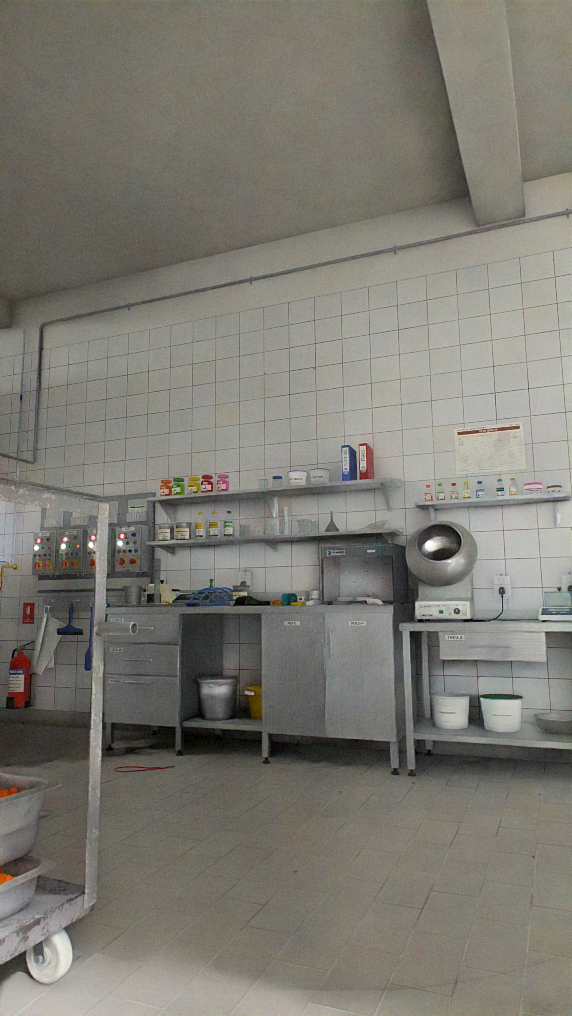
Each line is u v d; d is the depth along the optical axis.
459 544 3.887
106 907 2.016
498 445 4.122
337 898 2.060
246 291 4.984
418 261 4.497
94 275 5.438
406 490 4.308
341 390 4.578
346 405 4.548
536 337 4.129
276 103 3.593
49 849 2.503
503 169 3.792
